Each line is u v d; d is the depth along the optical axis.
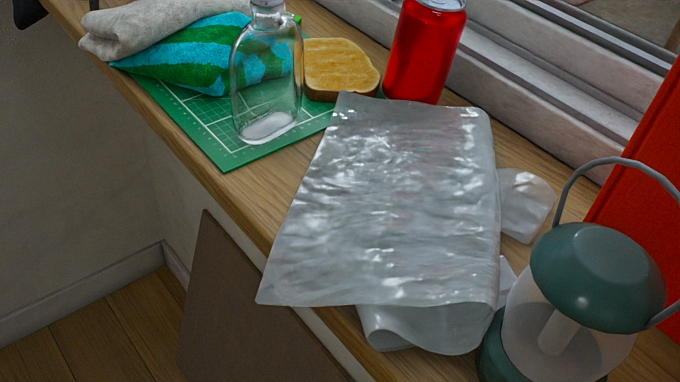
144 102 0.584
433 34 0.528
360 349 0.407
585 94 0.575
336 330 0.427
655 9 3.044
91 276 1.391
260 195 0.497
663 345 0.417
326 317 0.432
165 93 0.590
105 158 1.222
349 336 0.413
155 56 0.582
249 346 1.057
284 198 0.496
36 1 0.769
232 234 1.035
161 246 1.490
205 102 0.585
